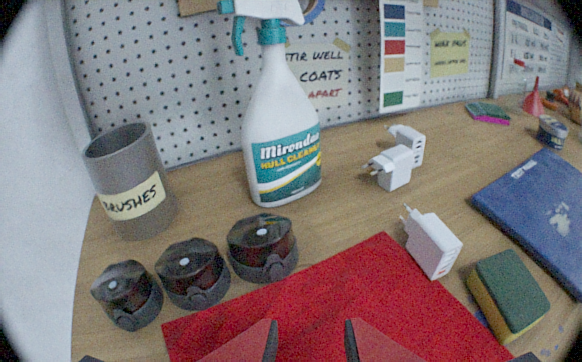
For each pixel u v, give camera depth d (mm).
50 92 343
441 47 595
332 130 581
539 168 389
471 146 501
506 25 632
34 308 519
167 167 508
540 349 170
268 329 97
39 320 544
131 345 231
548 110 692
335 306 267
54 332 588
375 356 76
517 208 318
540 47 764
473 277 249
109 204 322
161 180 362
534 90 634
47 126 368
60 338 609
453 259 266
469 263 286
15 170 365
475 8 565
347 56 527
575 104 575
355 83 567
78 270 312
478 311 233
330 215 379
